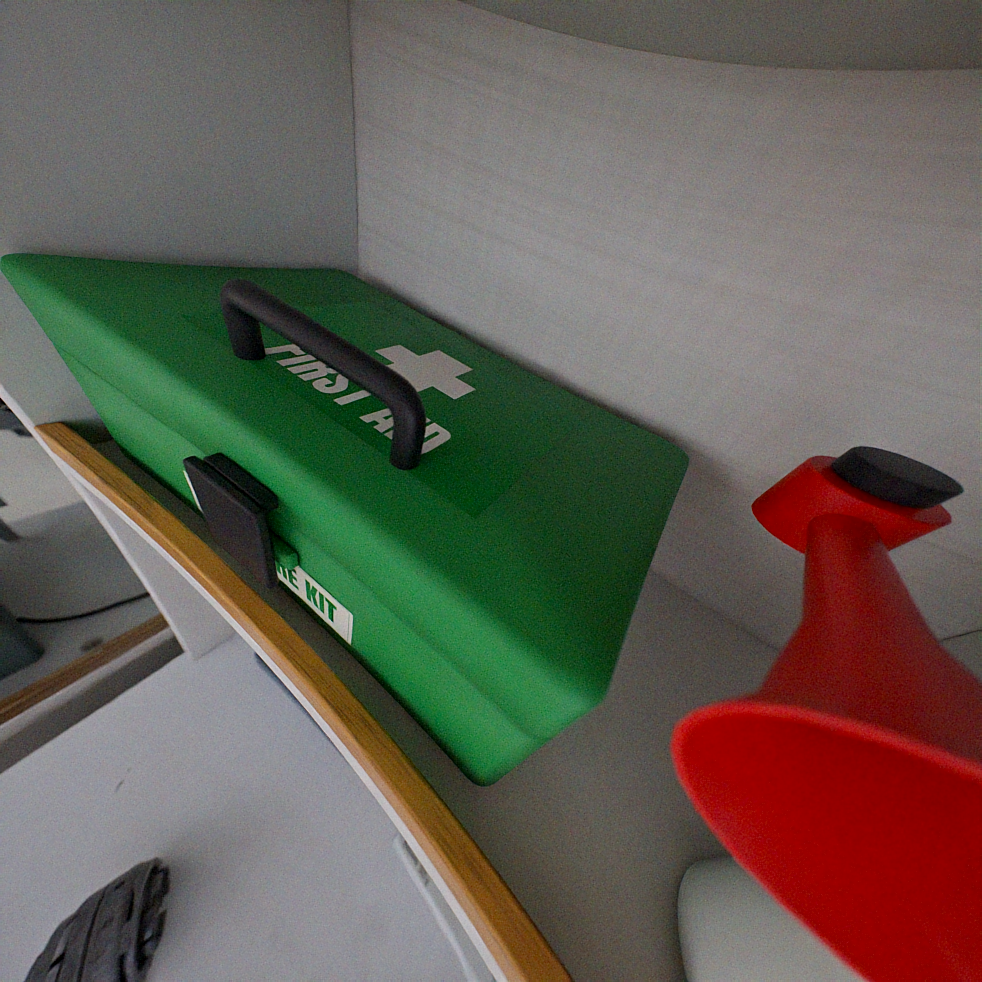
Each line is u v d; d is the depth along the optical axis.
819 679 0.092
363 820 0.449
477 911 0.151
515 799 0.191
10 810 0.423
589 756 0.212
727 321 0.226
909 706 0.082
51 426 0.265
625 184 0.227
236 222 0.280
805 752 0.108
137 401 0.206
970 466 0.207
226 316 0.181
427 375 0.233
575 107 0.228
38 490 0.657
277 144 0.279
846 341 0.206
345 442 0.166
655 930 0.178
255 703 0.500
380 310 0.291
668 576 0.322
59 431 0.264
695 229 0.218
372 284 0.370
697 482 0.273
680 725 0.093
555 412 0.238
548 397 0.253
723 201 0.209
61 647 0.505
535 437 0.209
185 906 0.397
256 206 0.285
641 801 0.205
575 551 0.150
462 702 0.153
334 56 0.284
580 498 0.177
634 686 0.247
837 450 0.226
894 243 0.189
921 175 0.180
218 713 0.487
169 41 0.230
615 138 0.222
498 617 0.120
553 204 0.251
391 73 0.280
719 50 0.181
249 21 0.248
